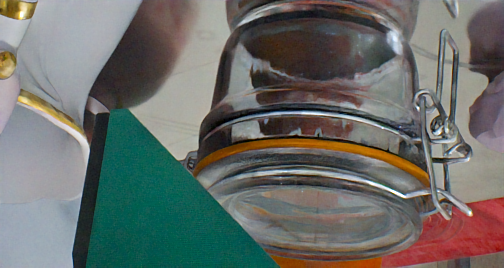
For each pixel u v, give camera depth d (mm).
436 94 351
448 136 344
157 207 124
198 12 382
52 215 321
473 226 1081
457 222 1081
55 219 321
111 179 131
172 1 378
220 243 117
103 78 434
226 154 343
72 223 329
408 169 338
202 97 440
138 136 140
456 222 1081
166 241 118
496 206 1036
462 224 1080
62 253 322
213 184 347
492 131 381
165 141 482
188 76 425
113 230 120
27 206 316
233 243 117
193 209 123
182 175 131
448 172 357
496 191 492
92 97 450
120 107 456
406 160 337
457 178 484
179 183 129
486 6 361
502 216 1050
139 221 122
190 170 376
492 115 383
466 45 384
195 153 373
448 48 387
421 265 1598
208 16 384
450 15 368
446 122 342
